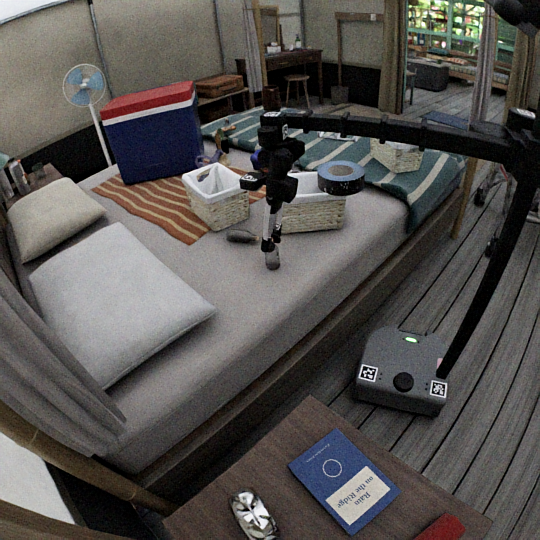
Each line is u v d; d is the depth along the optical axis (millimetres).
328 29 3611
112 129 1287
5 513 244
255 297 903
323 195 989
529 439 958
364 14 3085
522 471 876
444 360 1022
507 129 571
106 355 665
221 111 3370
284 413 1213
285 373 965
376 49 3371
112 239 948
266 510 423
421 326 1439
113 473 592
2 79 1925
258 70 2170
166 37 2784
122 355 681
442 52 5058
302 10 3656
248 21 1897
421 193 1229
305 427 628
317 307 994
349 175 961
